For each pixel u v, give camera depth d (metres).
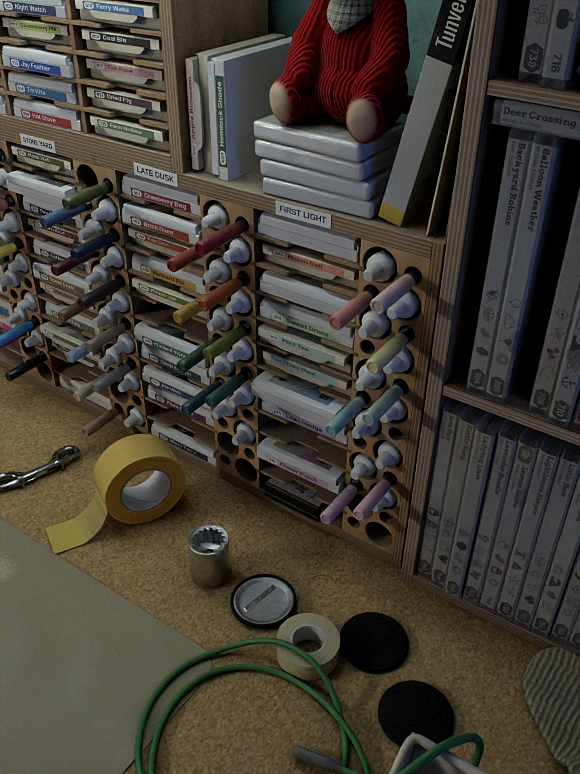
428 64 0.460
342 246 0.560
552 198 0.453
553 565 0.575
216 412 0.715
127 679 0.597
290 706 0.580
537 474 0.540
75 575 0.683
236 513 0.751
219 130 0.580
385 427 0.619
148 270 0.703
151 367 0.773
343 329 0.599
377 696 0.587
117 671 0.602
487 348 0.518
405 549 0.662
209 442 0.782
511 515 0.574
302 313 0.617
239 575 0.687
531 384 0.553
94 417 0.877
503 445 0.545
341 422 0.586
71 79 0.638
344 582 0.681
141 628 0.637
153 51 0.582
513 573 0.601
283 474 0.742
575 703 0.576
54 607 0.654
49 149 0.697
